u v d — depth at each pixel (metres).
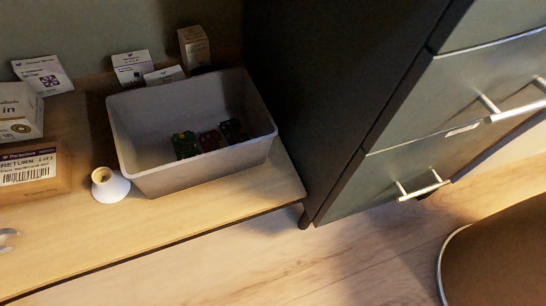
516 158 0.955
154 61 0.914
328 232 0.920
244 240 0.884
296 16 0.535
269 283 0.833
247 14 0.774
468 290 0.756
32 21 0.715
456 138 0.553
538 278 0.600
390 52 0.349
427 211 0.988
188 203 0.671
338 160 0.535
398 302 0.840
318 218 0.710
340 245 0.904
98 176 0.634
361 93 0.421
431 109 0.401
